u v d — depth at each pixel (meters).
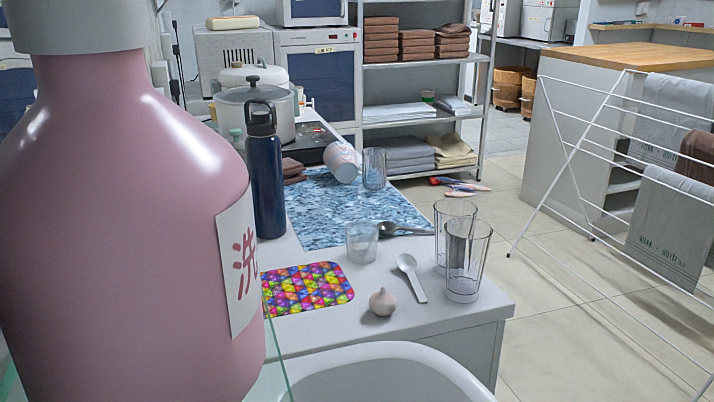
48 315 0.126
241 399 0.166
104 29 0.123
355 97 2.868
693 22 3.546
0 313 0.135
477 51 5.297
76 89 0.128
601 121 2.487
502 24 4.777
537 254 2.550
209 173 0.139
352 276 0.922
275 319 0.808
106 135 0.127
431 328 0.804
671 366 1.814
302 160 1.441
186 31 2.891
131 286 0.126
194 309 0.139
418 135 3.633
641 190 2.055
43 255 0.119
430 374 0.686
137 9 0.130
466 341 0.841
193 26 2.233
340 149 1.342
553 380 1.756
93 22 0.121
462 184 3.333
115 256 0.122
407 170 3.269
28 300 0.125
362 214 1.159
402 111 3.149
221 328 0.149
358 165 1.403
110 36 0.125
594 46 2.860
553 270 2.411
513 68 5.309
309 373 0.673
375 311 0.799
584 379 1.759
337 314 0.818
